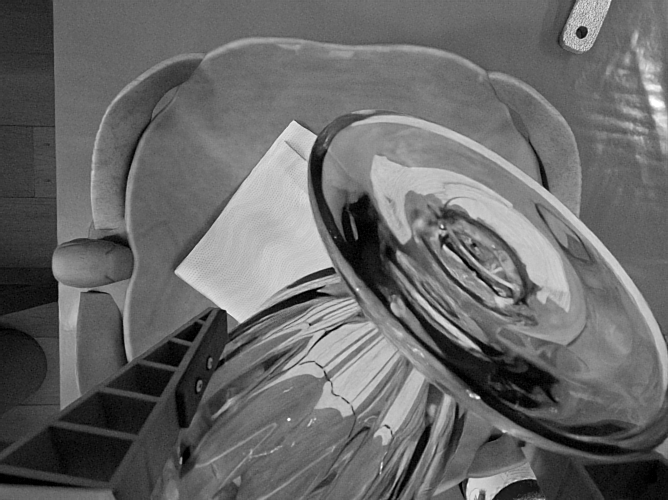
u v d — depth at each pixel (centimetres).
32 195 108.8
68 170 32.5
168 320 29.4
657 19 34.1
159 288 28.7
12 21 106.3
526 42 33.7
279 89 27.4
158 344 9.2
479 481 31.1
